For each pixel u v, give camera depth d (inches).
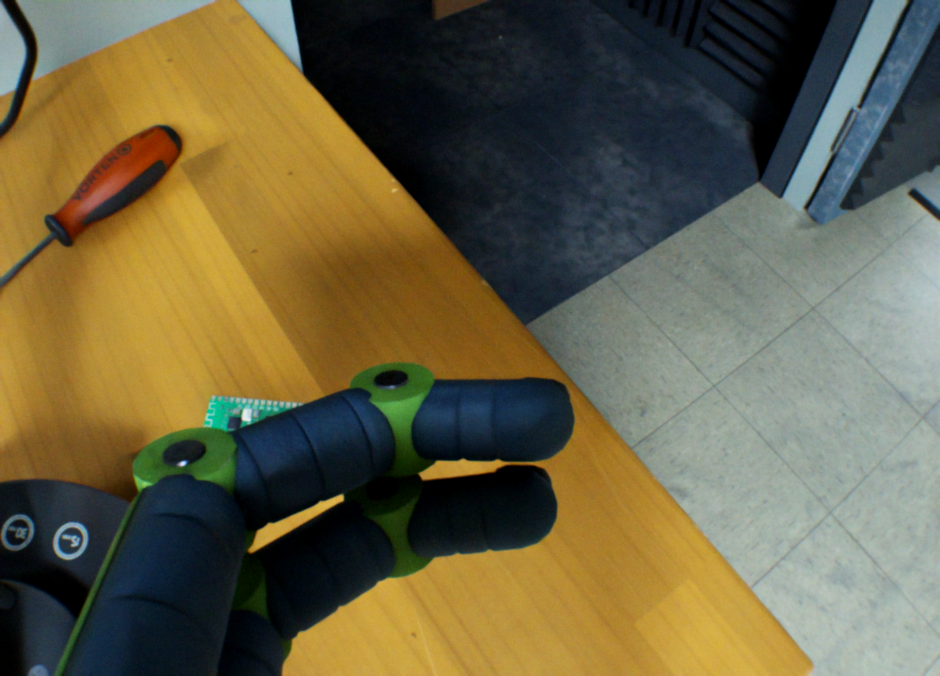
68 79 15.50
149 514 3.57
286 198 13.39
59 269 12.45
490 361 11.54
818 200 58.76
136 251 12.68
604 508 10.22
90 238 12.85
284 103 14.88
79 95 15.16
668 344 53.53
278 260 12.59
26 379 11.19
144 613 2.93
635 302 55.57
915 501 46.51
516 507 4.68
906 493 46.86
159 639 2.85
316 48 72.39
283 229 12.98
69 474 10.32
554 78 69.99
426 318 11.97
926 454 48.48
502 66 70.89
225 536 3.70
